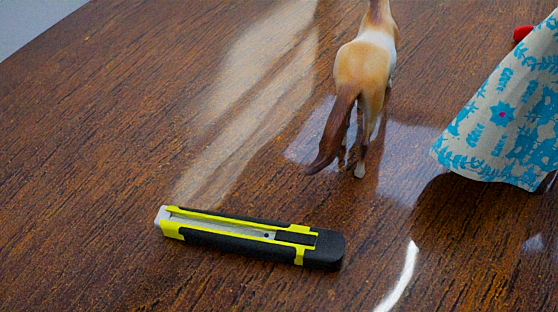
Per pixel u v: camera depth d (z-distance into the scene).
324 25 0.697
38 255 0.437
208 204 0.477
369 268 0.422
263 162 0.514
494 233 0.441
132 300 0.405
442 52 0.646
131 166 0.515
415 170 0.500
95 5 0.779
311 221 0.460
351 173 0.500
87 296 0.407
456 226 0.449
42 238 0.451
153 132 0.551
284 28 0.694
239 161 0.516
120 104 0.589
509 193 0.473
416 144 0.525
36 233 0.455
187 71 0.629
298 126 0.550
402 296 0.402
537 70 0.359
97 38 0.702
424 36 0.674
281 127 0.550
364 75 0.421
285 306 0.400
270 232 0.433
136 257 0.436
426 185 0.485
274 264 0.429
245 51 0.656
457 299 0.396
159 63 0.645
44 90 0.618
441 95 0.582
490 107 0.384
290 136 0.539
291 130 0.546
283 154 0.521
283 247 0.416
